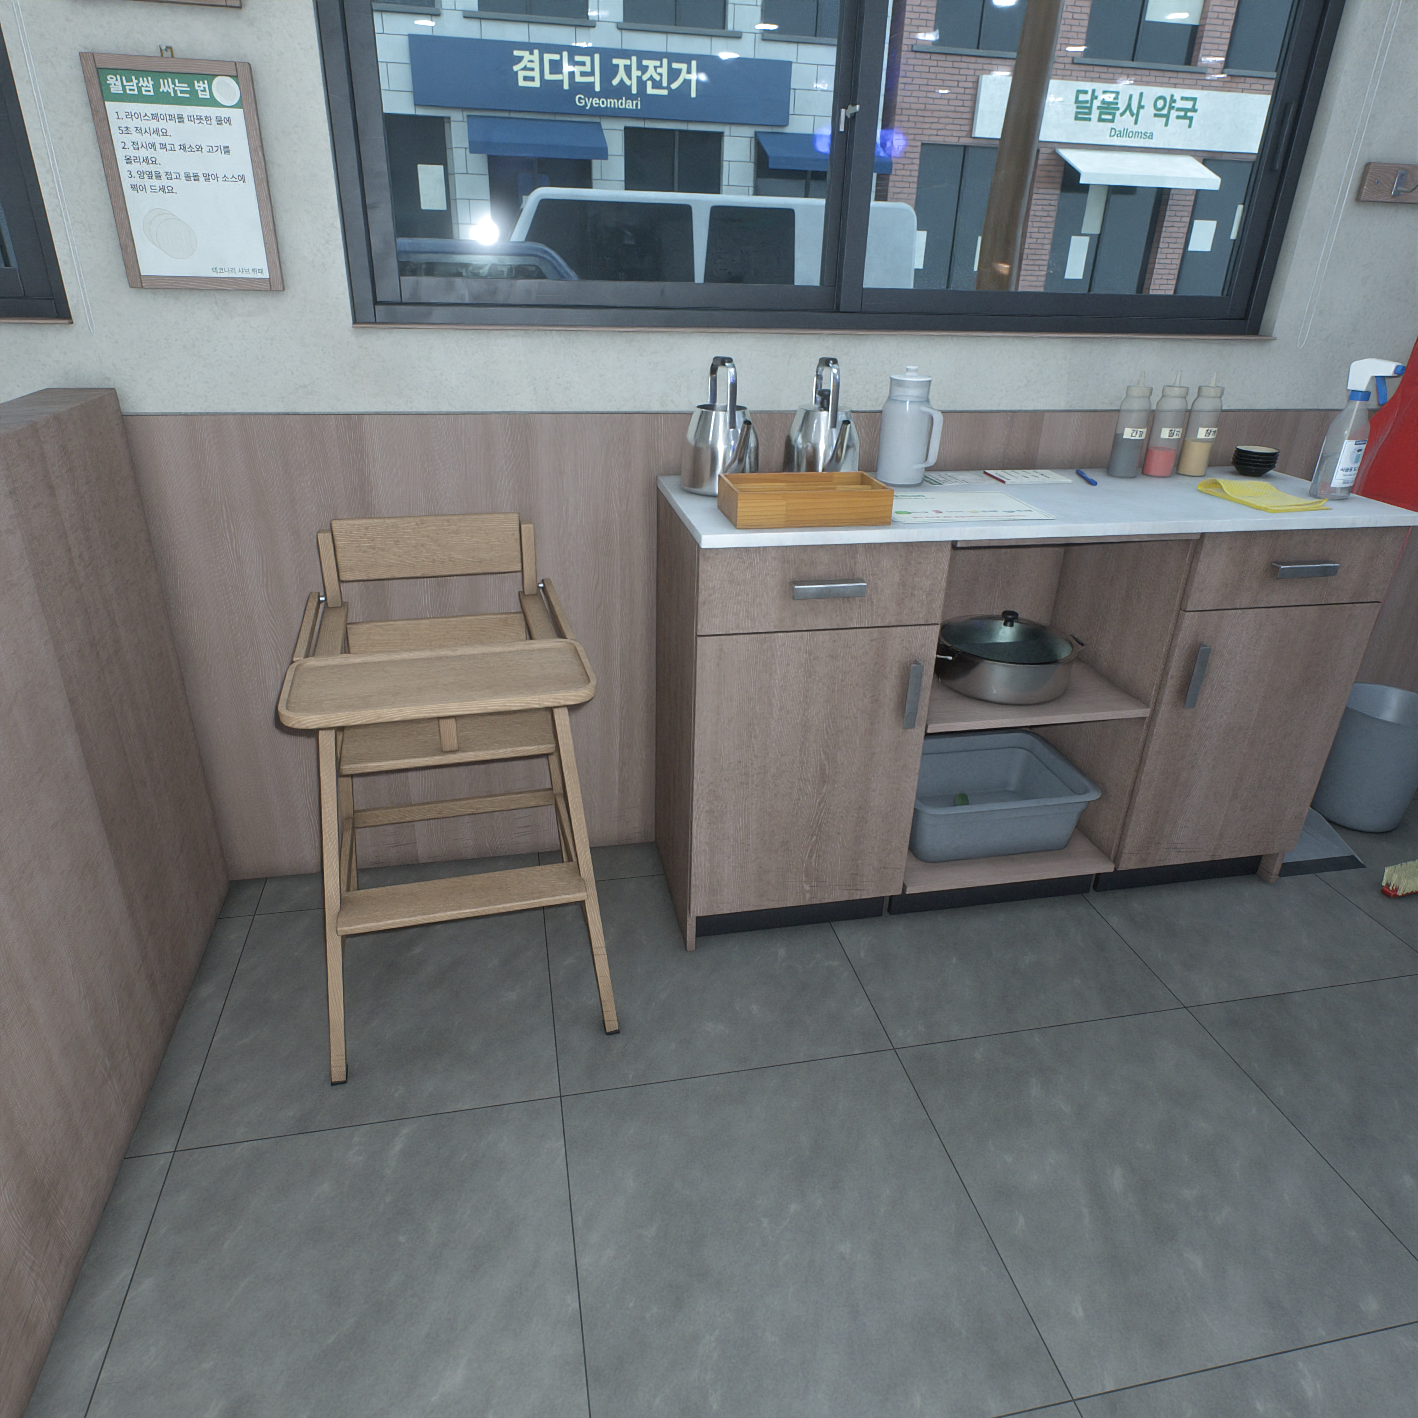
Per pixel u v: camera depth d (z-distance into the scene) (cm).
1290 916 212.3
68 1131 131.5
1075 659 215.2
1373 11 183.1
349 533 165.0
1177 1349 127.0
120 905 153.2
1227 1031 180.0
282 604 189.4
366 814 196.8
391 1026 175.2
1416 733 229.1
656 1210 143.2
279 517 182.3
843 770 182.2
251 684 195.1
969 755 229.6
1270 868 222.4
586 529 195.4
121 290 161.4
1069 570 217.3
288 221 162.0
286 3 149.5
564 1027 176.2
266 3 149.0
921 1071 169.1
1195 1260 138.5
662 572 194.4
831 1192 146.8
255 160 155.8
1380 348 214.6
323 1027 174.5
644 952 195.5
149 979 162.9
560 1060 169.0
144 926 162.3
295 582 188.1
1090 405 206.2
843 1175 149.6
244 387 171.5
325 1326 126.6
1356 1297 134.2
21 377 163.9
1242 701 195.0
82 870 140.9
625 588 202.6
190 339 166.6
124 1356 122.6
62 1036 131.6
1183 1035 178.7
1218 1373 124.4
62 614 139.9
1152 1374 124.1
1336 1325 130.5
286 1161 149.0
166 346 166.3
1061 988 189.3
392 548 168.0
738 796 179.8
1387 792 237.7
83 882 140.9
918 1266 136.5
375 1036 172.9
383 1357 123.3
